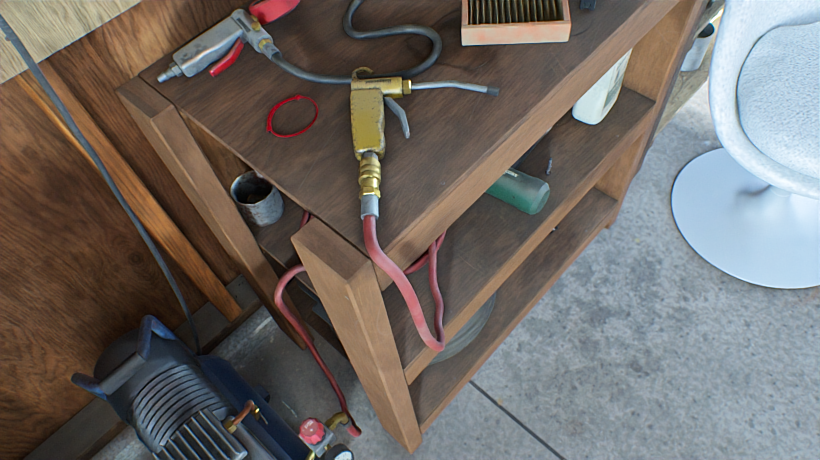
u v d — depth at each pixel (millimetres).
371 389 980
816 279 1367
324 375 1356
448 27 770
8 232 915
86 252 1044
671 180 1563
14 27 672
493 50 738
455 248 978
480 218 1007
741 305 1357
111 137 954
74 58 841
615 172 1329
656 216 1507
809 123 998
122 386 947
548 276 1299
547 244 1343
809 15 1176
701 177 1542
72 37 722
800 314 1334
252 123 707
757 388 1254
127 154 994
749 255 1406
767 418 1221
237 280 1404
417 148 662
